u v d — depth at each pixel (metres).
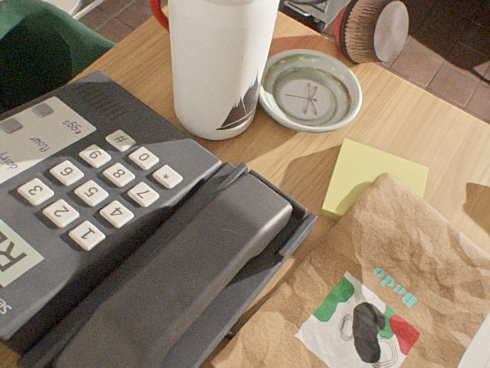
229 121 0.383
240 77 0.341
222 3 0.286
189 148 0.374
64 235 0.302
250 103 0.380
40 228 0.301
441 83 1.836
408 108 0.456
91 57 0.646
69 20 0.657
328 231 0.379
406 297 0.357
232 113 0.375
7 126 0.343
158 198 0.337
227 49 0.313
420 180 0.403
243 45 0.314
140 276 0.280
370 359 0.331
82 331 0.267
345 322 0.342
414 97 0.465
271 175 0.399
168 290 0.278
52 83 0.781
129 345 0.261
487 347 0.345
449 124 0.452
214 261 0.290
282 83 0.441
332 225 0.382
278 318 0.335
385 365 0.330
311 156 0.414
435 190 0.412
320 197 0.394
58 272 0.286
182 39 0.320
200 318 0.312
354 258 0.365
